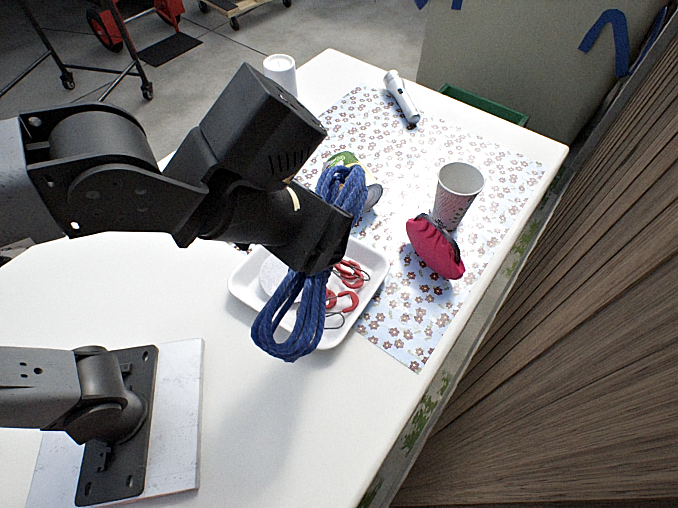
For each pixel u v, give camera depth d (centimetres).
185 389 52.3
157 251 67.0
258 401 53.2
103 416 39.5
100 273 64.3
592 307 37.5
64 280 63.4
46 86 217.8
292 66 80.1
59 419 37.1
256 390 54.0
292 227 35.1
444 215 67.2
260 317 41.4
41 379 34.1
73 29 254.3
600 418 23.9
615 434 21.2
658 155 49.1
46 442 48.3
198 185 25.7
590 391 27.7
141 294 62.2
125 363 53.2
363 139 84.8
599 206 66.6
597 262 46.0
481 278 65.2
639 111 87.8
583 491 20.6
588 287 43.6
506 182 78.2
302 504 46.6
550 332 47.2
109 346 57.2
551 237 107.7
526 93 178.9
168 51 240.0
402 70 234.6
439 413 108.6
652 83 97.5
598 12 144.6
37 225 21.1
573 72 162.4
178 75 226.7
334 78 98.2
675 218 31.4
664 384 19.8
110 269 64.7
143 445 47.5
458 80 195.5
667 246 29.2
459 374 116.1
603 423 23.1
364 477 48.4
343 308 60.9
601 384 26.7
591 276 45.3
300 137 26.1
